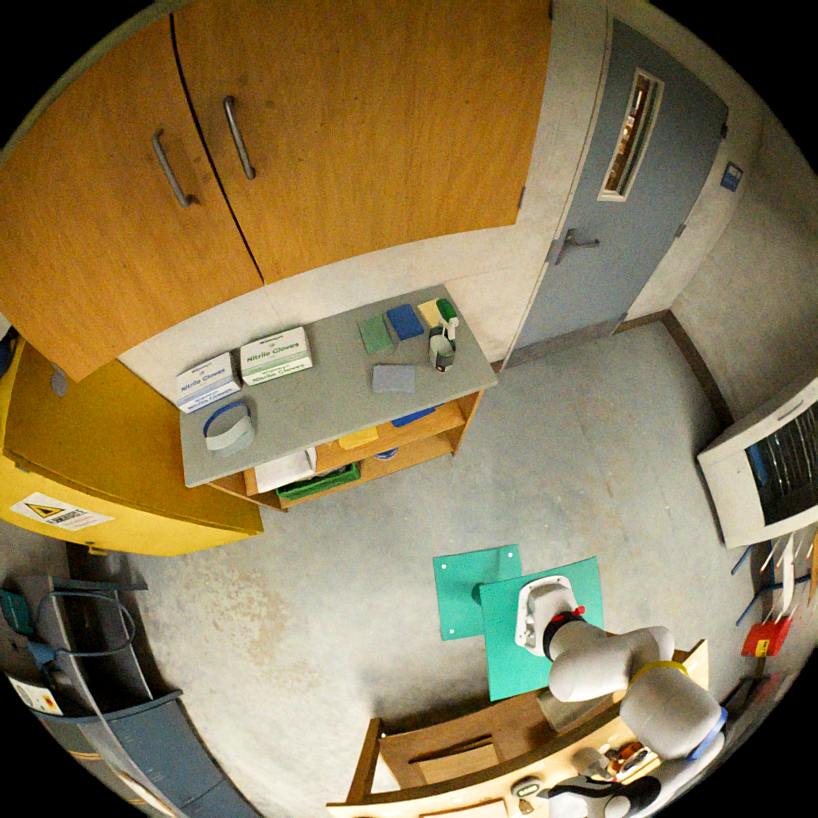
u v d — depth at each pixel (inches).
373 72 10.07
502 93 12.25
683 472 65.68
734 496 50.43
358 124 12.84
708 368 70.73
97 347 17.45
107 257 12.65
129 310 16.76
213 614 56.91
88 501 22.44
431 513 66.02
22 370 14.37
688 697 6.23
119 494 26.47
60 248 9.70
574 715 37.02
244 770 37.36
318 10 5.55
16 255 6.94
